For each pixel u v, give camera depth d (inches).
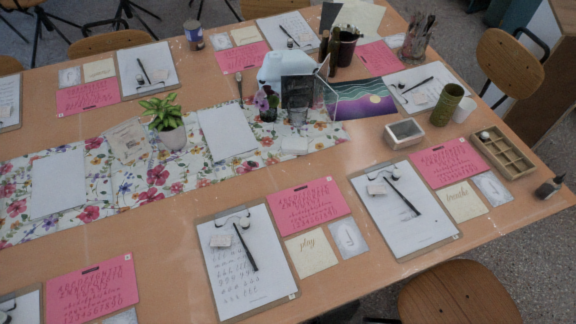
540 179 49.79
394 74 61.63
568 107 74.55
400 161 51.26
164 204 47.24
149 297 40.46
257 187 48.81
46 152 51.91
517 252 74.75
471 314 50.33
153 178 49.49
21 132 54.12
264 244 43.90
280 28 68.94
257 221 45.66
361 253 43.54
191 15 122.44
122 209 46.70
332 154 52.07
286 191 48.41
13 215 46.15
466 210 46.87
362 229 45.35
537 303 68.92
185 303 40.11
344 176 49.90
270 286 41.00
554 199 47.99
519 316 50.15
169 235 44.75
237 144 52.57
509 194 48.33
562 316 67.59
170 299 40.35
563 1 66.92
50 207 46.52
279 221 45.86
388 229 45.12
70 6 125.12
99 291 40.75
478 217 46.40
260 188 48.72
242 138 53.23
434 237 44.54
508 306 50.92
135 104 57.56
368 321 65.49
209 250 43.42
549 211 46.95
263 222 45.58
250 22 70.38
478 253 74.58
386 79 60.90
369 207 46.89
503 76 67.86
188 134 54.01
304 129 54.69
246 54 64.73
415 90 59.42
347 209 46.84
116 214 46.37
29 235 44.57
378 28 69.49
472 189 48.70
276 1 76.09
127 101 57.94
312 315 39.46
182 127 49.48
